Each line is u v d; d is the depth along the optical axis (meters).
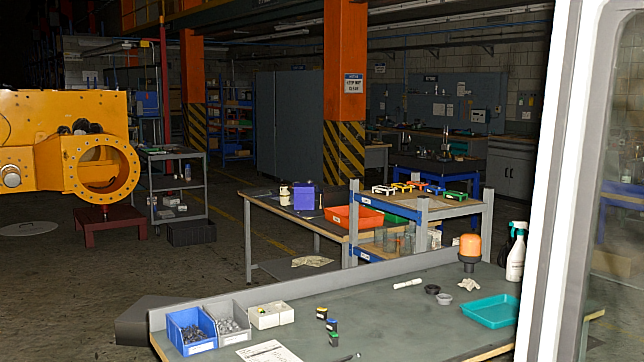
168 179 6.606
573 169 0.793
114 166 5.906
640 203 4.112
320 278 2.230
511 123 8.524
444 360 1.708
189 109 11.780
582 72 0.766
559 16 0.783
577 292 0.826
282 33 11.628
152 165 9.749
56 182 4.992
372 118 11.559
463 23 9.183
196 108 11.858
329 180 7.053
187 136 11.980
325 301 2.160
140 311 3.723
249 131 15.466
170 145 6.988
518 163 7.811
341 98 6.680
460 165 6.075
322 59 12.803
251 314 1.949
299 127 8.536
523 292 0.877
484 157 8.594
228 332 1.837
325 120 7.009
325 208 3.595
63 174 4.931
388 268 2.419
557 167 0.803
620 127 6.957
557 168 0.803
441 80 9.718
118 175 5.537
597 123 0.776
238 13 8.920
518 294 2.243
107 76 12.578
